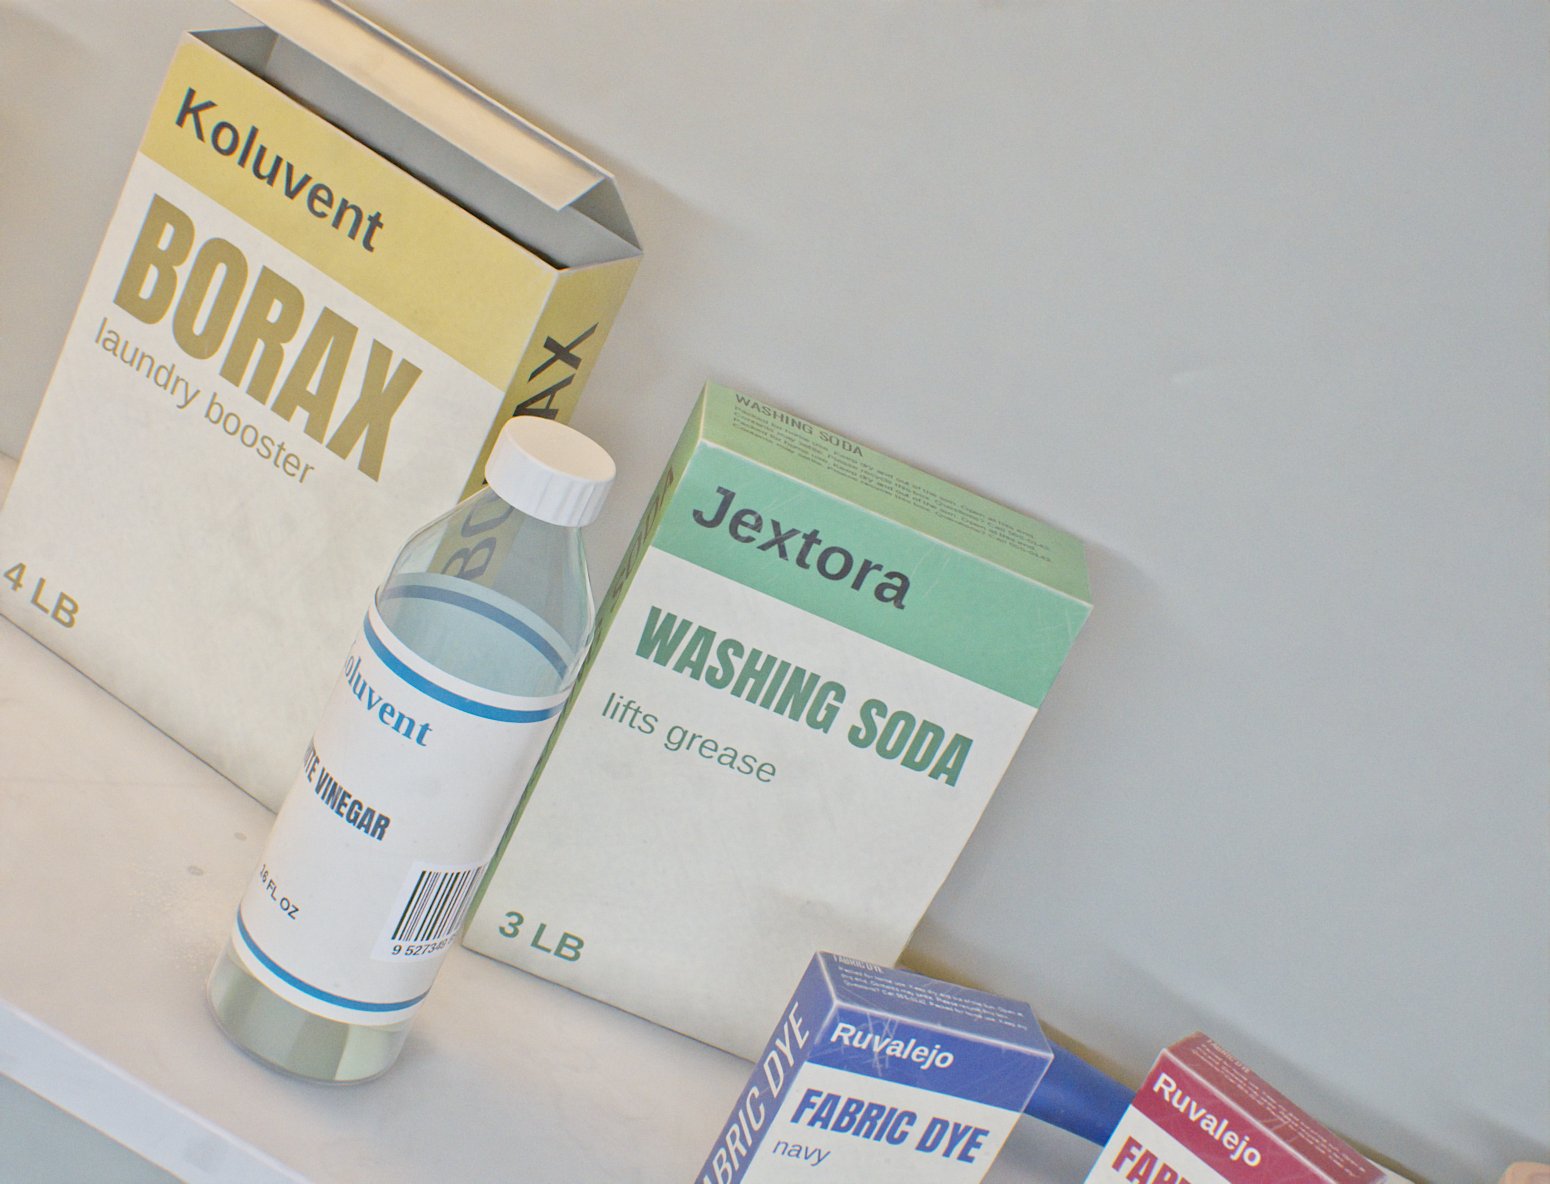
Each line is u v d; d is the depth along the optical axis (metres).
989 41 1.053
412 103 0.991
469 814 0.907
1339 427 1.056
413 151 1.053
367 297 1.008
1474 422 1.044
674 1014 1.047
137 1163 1.274
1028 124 1.057
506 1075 0.988
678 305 1.109
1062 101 1.052
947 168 1.069
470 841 0.914
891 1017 0.899
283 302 1.021
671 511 0.977
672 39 1.082
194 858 1.018
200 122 1.023
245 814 1.053
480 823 0.912
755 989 1.043
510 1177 0.944
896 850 1.021
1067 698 1.110
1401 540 1.061
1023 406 1.084
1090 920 1.131
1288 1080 1.127
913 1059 0.908
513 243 0.981
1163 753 1.105
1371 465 1.057
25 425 1.194
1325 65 1.025
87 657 1.083
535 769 1.042
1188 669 1.094
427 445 1.008
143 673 1.074
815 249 1.089
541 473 0.875
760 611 0.989
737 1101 0.934
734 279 1.100
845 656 0.994
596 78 1.094
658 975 1.042
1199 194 1.048
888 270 1.084
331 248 1.010
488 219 1.045
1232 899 1.114
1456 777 1.079
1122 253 1.060
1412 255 1.034
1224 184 1.044
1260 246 1.047
